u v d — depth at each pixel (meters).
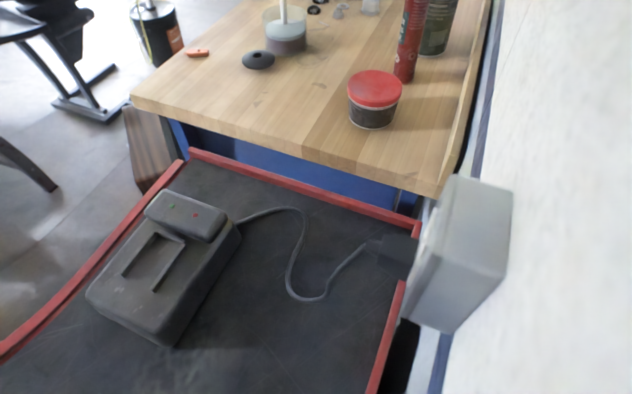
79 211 1.683
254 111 0.770
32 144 1.973
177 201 0.502
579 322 0.115
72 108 2.120
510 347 0.163
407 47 0.761
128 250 0.478
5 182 1.795
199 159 0.661
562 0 0.266
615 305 0.103
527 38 0.352
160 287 0.446
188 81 0.839
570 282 0.128
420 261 0.258
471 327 0.240
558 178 0.170
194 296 0.462
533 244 0.177
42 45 2.638
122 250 0.478
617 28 0.163
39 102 2.214
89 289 0.441
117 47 2.649
